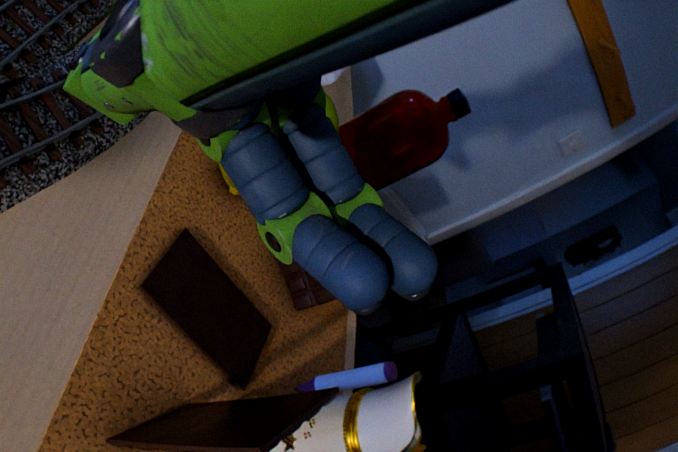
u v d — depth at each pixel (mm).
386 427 196
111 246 290
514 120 1115
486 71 1055
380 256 96
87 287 261
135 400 240
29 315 225
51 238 261
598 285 1419
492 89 1080
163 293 293
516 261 4233
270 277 392
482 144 1195
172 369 271
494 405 1172
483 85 1082
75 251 269
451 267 1838
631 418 913
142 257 303
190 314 299
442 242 1762
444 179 1311
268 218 102
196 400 270
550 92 1028
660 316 1071
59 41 342
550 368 681
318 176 110
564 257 4018
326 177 109
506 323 1695
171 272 307
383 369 287
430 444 1370
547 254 4054
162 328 284
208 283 327
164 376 264
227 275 354
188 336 289
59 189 283
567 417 760
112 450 212
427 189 1353
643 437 816
